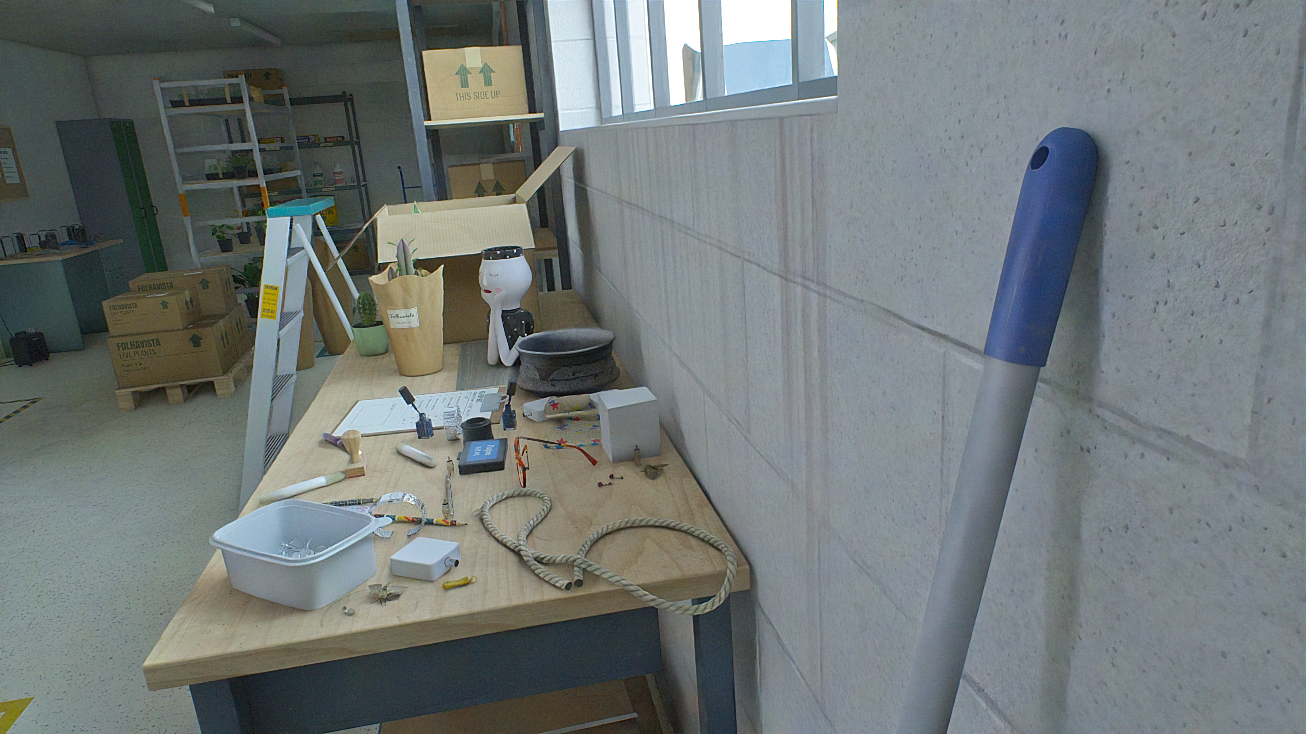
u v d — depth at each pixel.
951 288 0.474
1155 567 0.345
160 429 4.476
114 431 4.501
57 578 2.920
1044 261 0.351
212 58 8.735
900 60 0.499
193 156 8.938
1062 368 0.387
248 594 0.986
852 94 0.568
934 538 0.530
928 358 0.510
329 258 5.606
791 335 0.749
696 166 1.011
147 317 4.800
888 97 0.519
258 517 1.049
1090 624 0.390
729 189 0.885
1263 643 0.297
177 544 3.111
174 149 5.716
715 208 0.949
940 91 0.460
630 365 1.769
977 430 0.378
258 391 2.973
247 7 6.444
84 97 8.407
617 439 1.284
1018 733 0.462
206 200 9.073
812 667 0.806
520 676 1.027
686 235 1.108
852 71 0.564
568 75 2.635
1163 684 0.348
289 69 8.897
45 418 4.835
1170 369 0.324
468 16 7.764
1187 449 0.320
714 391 1.061
